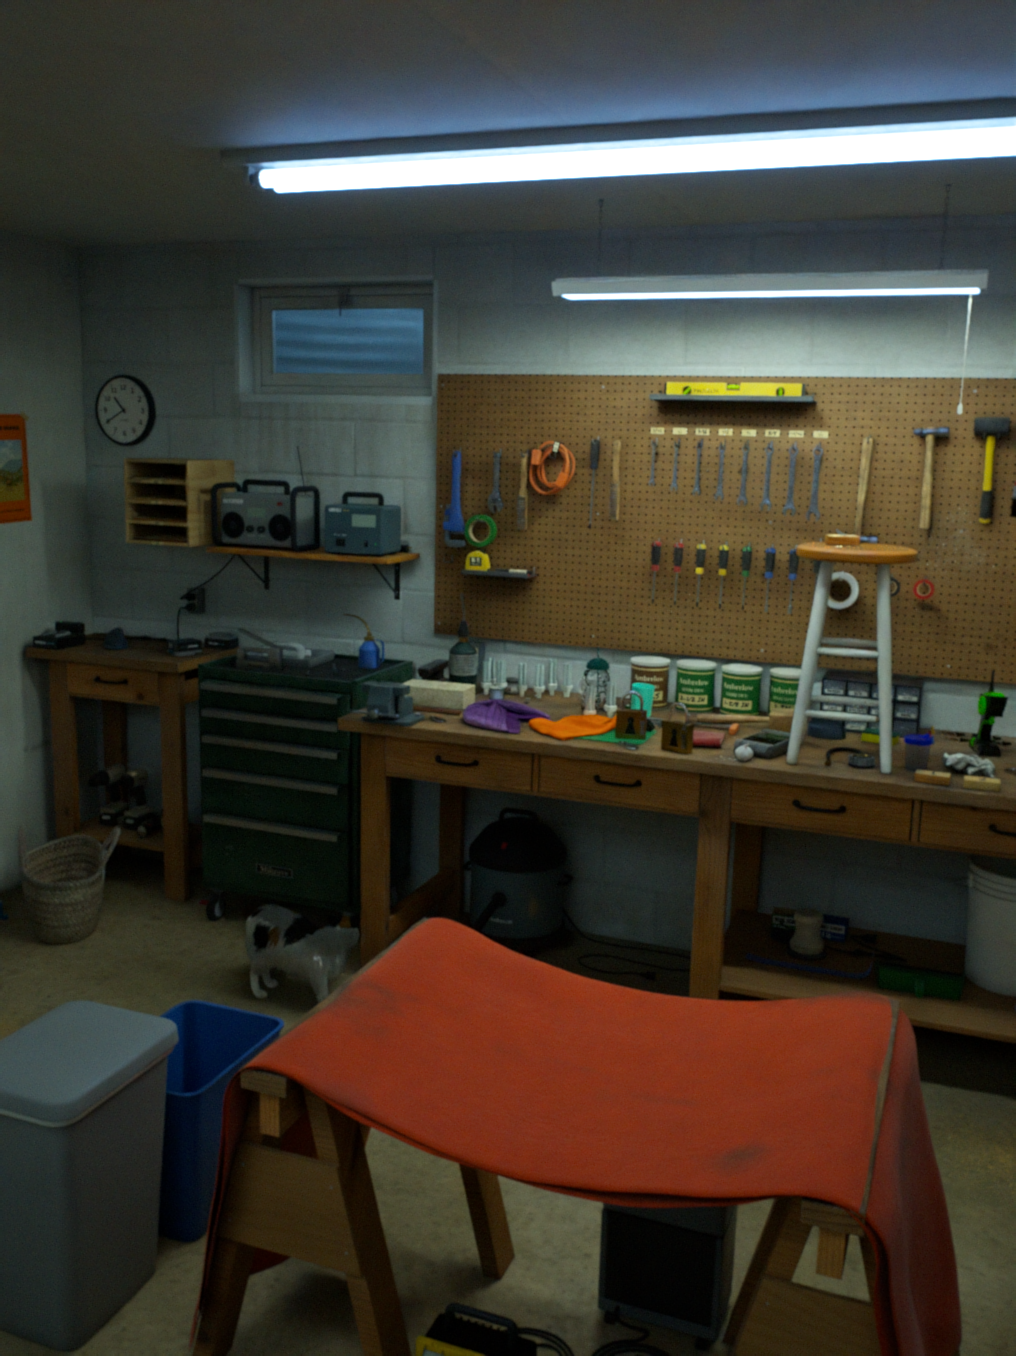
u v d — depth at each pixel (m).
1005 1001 3.603
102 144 3.074
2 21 2.158
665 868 4.396
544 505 4.306
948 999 3.606
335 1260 2.189
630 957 4.347
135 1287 2.581
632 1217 2.485
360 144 2.972
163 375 4.792
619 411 4.155
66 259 4.783
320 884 4.352
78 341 4.887
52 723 4.827
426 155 2.936
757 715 4.049
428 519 4.495
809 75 2.346
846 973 3.751
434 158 2.965
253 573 4.799
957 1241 2.834
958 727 3.957
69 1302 2.392
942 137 2.528
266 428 4.669
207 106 2.687
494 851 4.239
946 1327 2.270
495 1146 2.015
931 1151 2.339
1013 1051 3.740
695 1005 2.527
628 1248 2.500
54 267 4.727
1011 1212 2.948
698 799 3.588
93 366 4.900
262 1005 3.908
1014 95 2.441
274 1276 2.655
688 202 3.612
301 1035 2.191
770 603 4.083
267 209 3.909
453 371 4.363
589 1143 2.030
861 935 4.013
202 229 4.332
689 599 4.178
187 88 2.550
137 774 4.893
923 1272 2.226
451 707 4.080
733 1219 2.527
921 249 3.758
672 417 4.095
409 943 2.602
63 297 4.787
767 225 3.906
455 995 2.466
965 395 3.765
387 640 4.639
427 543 4.513
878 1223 1.759
